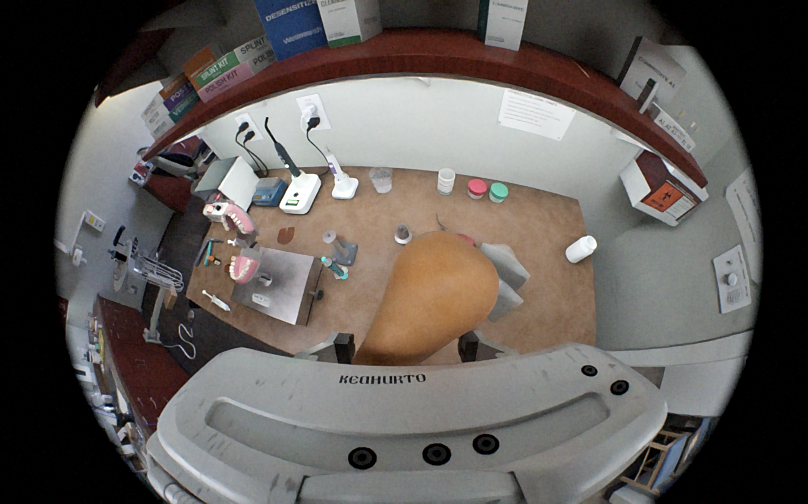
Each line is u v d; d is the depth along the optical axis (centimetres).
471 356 11.7
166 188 147.0
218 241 52.9
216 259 48.6
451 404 5.8
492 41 13.6
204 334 123.4
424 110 39.6
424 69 13.3
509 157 46.8
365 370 7.8
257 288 41.6
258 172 65.5
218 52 16.5
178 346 116.6
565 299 41.1
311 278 43.7
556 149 39.4
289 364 7.5
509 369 7.3
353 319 43.0
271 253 45.0
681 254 27.0
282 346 40.8
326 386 6.5
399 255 11.9
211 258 46.7
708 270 15.3
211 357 115.2
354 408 5.6
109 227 73.0
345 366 8.0
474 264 9.9
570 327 38.3
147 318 127.4
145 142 102.3
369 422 5.0
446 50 12.3
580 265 43.9
